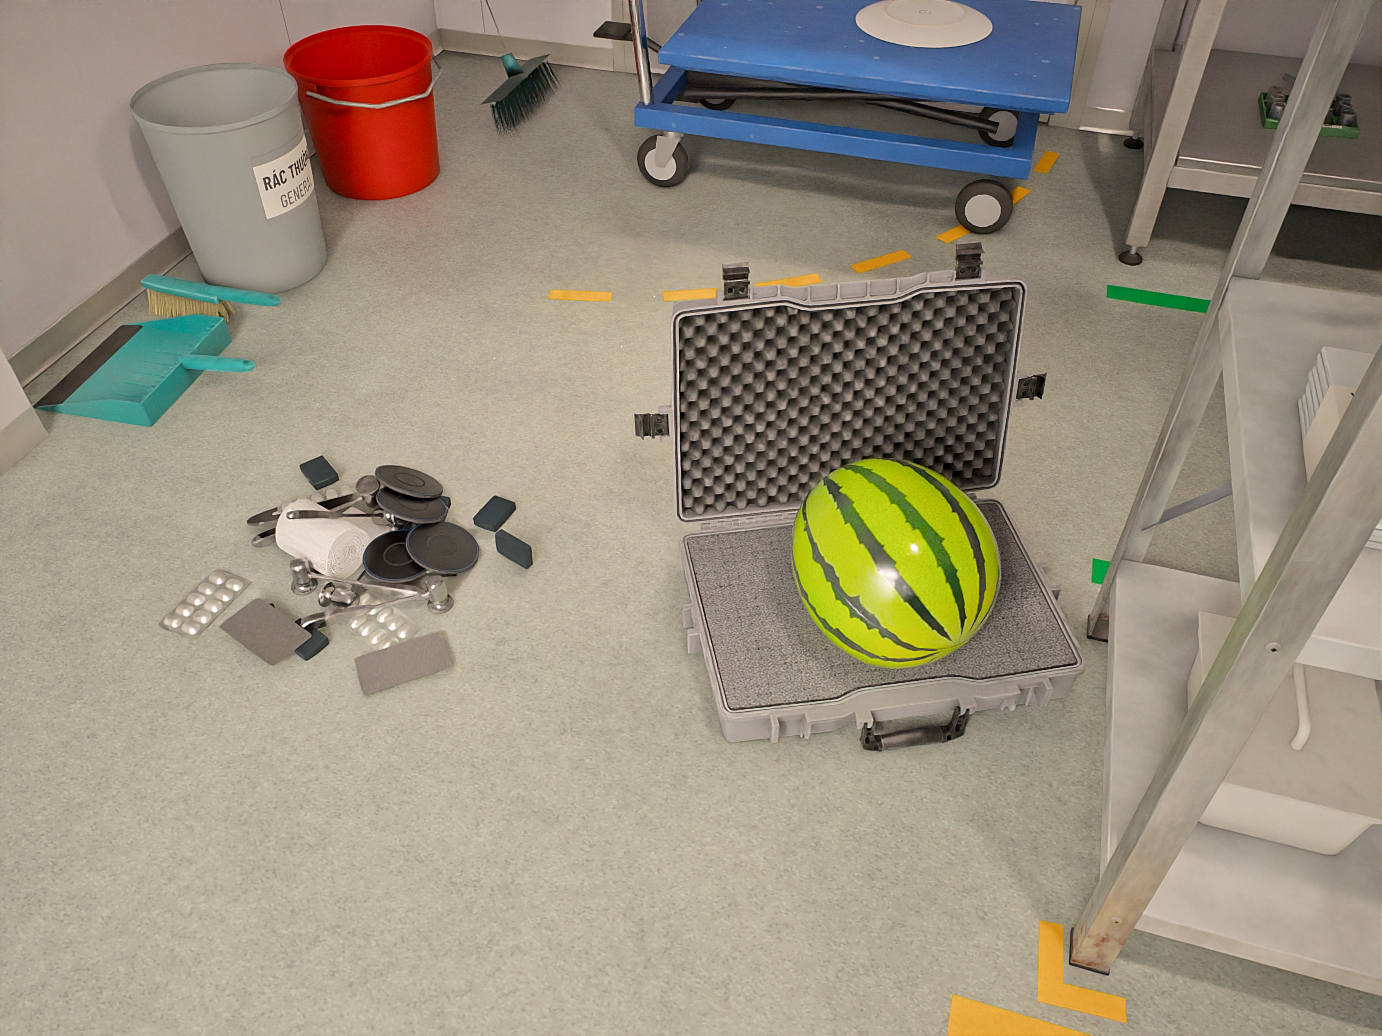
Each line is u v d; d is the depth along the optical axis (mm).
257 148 1813
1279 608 726
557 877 1166
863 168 2370
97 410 1717
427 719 1314
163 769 1262
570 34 2731
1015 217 2214
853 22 2180
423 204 2247
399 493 1544
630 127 2517
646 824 1212
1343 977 984
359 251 2110
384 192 2247
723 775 1258
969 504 1215
